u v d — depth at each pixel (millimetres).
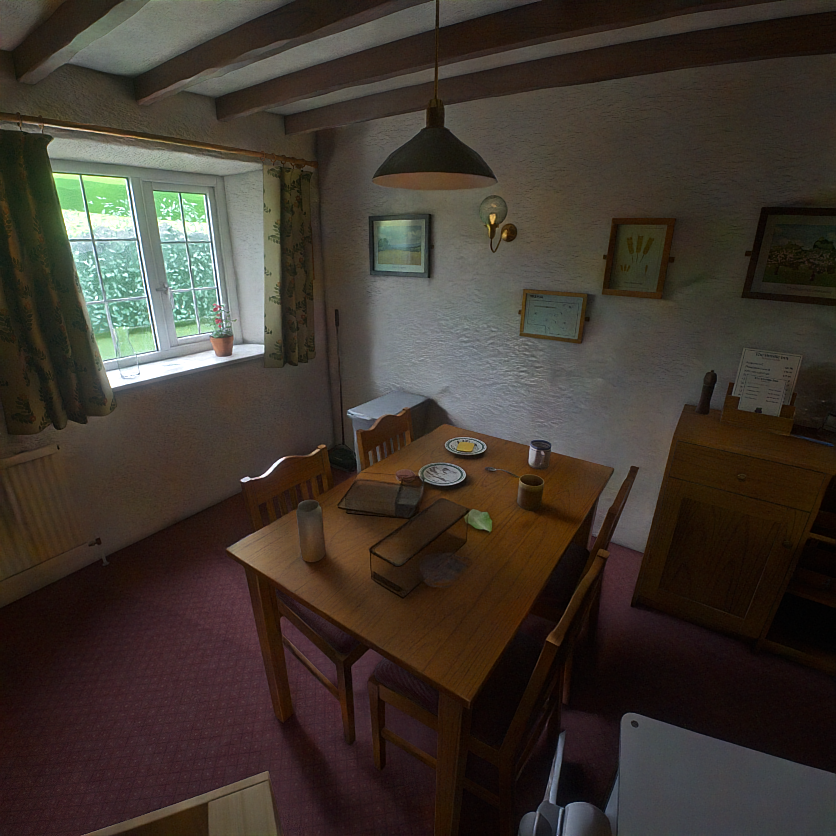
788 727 1480
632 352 2147
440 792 1066
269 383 2984
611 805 679
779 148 1612
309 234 2794
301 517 1160
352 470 3249
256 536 1324
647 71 1582
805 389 1791
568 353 2330
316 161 2766
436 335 2773
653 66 1557
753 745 1428
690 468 1720
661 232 1917
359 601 1086
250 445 2966
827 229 1593
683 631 1901
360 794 1312
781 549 1610
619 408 2263
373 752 1362
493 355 2586
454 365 2762
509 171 2224
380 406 2754
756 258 1738
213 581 2177
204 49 1620
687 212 1851
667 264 1932
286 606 1493
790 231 1660
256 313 3030
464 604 1080
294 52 1728
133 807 1249
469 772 1376
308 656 1784
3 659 1702
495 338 2548
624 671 1720
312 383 3308
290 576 1165
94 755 1383
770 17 1321
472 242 2454
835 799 549
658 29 1467
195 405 2579
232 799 617
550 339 2343
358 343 3168
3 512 1845
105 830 569
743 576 1723
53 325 1824
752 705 1566
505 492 1577
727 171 1728
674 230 1897
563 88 1968
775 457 1540
